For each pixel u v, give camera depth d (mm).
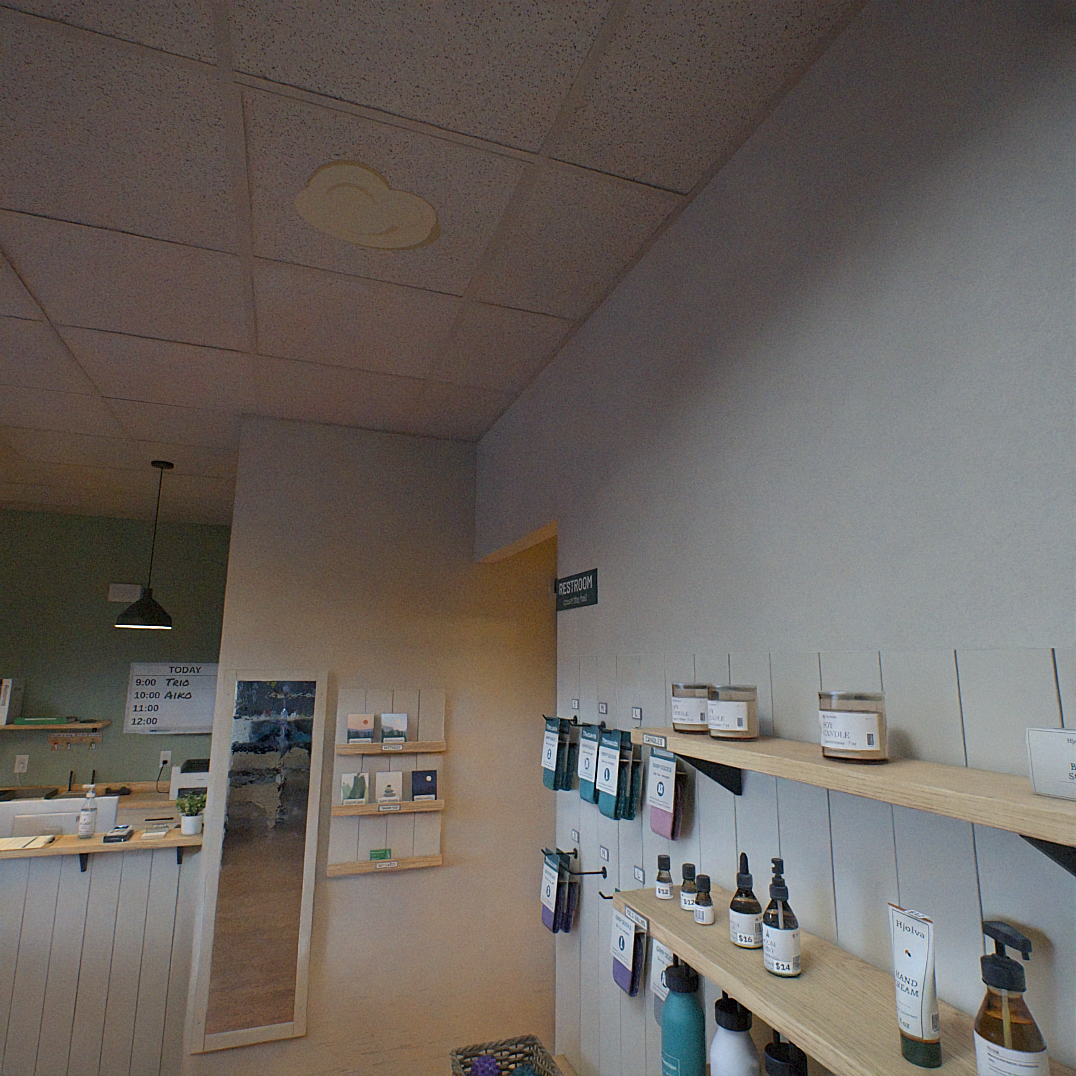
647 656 1552
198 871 3137
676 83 1239
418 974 2793
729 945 974
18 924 2884
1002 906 763
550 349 2291
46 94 1278
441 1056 2771
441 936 2847
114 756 4832
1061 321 767
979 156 878
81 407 2874
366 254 1766
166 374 2532
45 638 4809
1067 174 772
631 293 1807
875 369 1013
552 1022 2942
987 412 842
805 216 1183
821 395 1115
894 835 905
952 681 840
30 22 1129
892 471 971
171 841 3035
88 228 1669
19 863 2919
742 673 1226
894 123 1013
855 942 949
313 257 1782
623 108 1296
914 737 884
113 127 1356
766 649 1198
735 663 1247
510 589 3208
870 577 994
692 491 1459
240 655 2766
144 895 3052
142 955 3013
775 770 886
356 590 2966
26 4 1103
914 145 975
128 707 4899
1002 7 862
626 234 1676
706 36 1146
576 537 2040
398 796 2845
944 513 888
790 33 1138
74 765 4743
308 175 1481
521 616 3204
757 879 1149
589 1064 1676
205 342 2270
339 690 2860
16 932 2877
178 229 1676
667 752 1369
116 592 4962
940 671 856
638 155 1416
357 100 1284
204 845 2612
